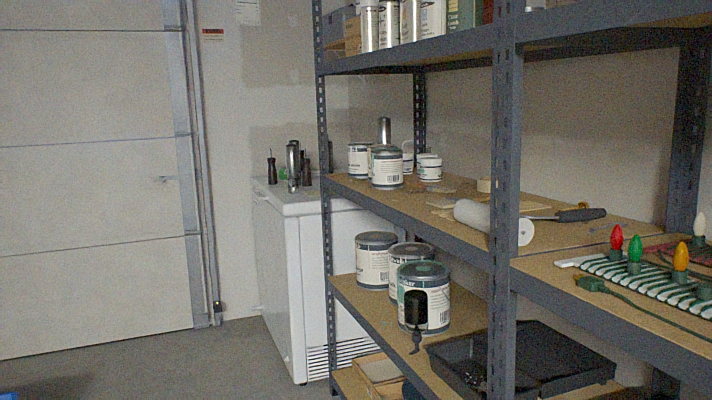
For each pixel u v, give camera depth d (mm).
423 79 2177
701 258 918
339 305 2319
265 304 2880
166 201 2813
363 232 2120
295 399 2260
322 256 2252
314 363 2329
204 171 2803
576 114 1412
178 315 2938
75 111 2597
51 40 2512
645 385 1284
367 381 2082
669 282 799
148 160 2748
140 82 2672
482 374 1397
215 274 2917
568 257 986
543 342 1457
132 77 2656
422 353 1528
